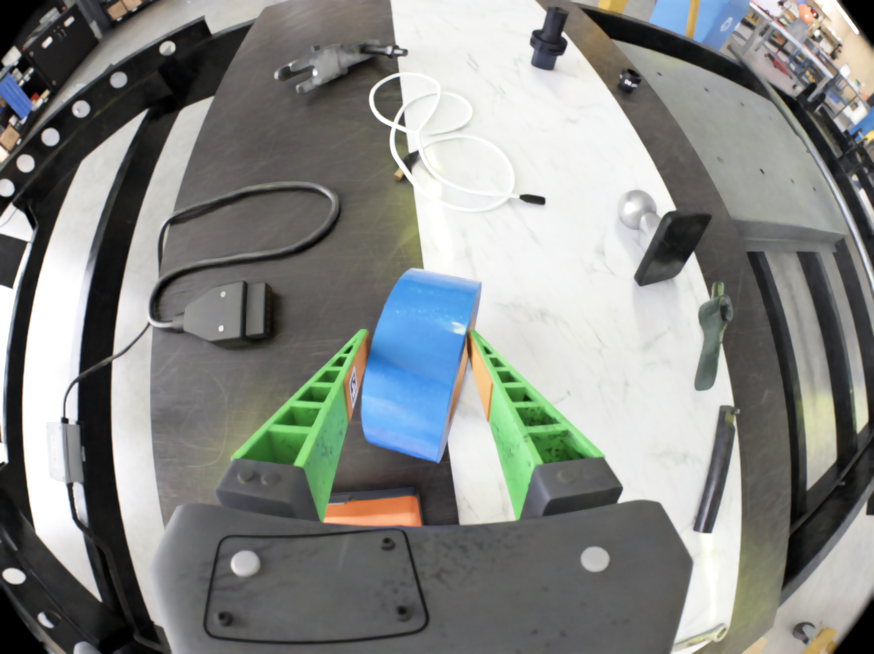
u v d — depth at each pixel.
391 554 0.051
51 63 1.208
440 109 0.397
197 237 0.336
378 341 0.177
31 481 0.613
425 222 0.344
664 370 0.310
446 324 0.179
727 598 0.226
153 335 0.301
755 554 0.242
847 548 0.618
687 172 0.398
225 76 0.435
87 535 0.291
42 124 0.342
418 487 0.275
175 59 0.533
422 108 0.396
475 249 0.337
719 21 1.010
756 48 2.233
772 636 0.539
